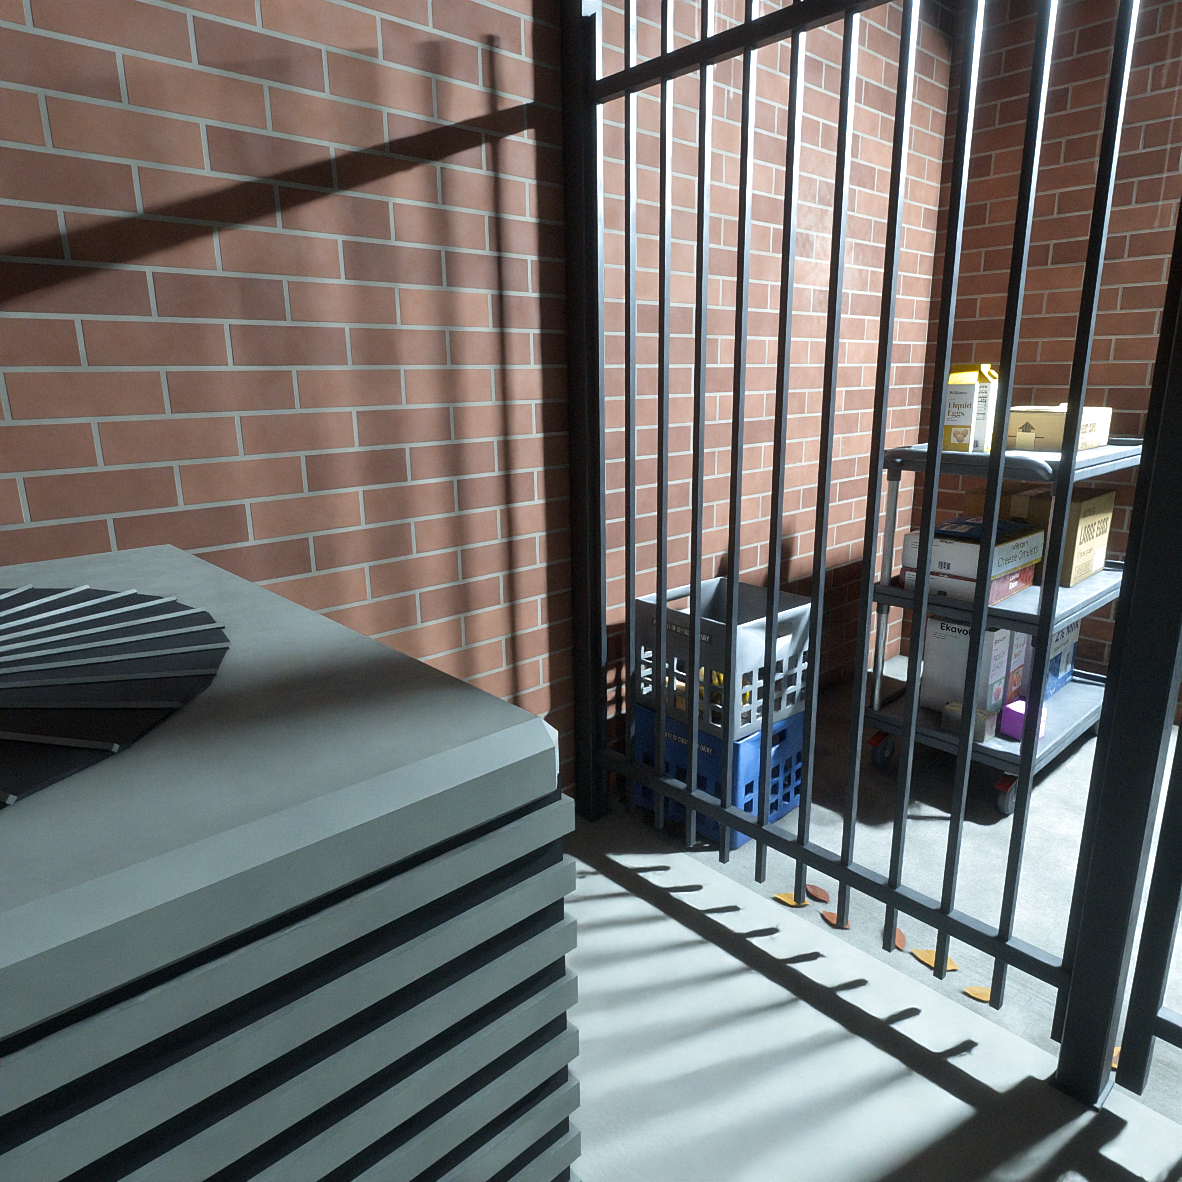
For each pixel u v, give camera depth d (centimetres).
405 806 44.2
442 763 46.7
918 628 136.1
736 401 155.2
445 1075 49.7
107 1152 36.5
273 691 56.4
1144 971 118.7
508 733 49.9
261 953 39.9
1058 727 223.2
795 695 201.7
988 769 233.1
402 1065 48.0
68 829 39.5
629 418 176.7
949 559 211.6
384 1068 47.2
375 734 49.5
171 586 85.1
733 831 194.0
